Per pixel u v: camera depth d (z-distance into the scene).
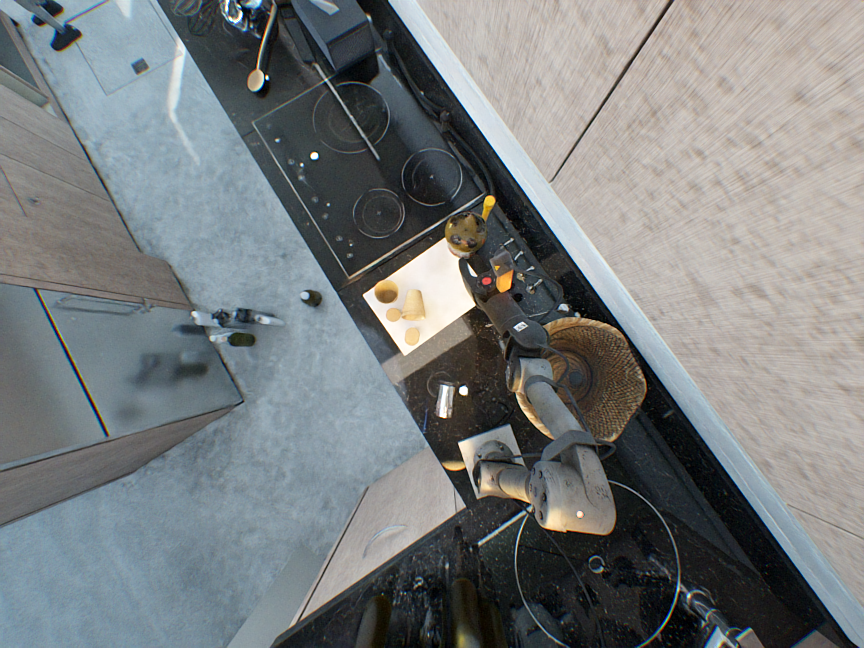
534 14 0.228
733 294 0.214
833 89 0.126
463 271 0.652
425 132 0.868
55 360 0.964
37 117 1.636
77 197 1.560
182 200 1.815
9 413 0.805
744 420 0.272
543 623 0.724
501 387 0.788
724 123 0.164
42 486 1.036
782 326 0.197
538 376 0.479
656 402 0.757
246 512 1.610
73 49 1.945
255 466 1.636
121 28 1.958
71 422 0.910
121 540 1.605
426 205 0.843
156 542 1.601
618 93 0.205
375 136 0.869
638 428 0.772
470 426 0.778
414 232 0.834
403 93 0.883
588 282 0.746
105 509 1.624
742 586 0.727
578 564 0.738
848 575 0.270
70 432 0.894
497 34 0.272
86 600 1.574
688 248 0.224
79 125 1.883
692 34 0.155
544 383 0.461
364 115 0.877
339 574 0.890
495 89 0.318
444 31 0.340
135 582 1.581
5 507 1.014
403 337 0.806
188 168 1.842
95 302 1.196
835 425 0.204
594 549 0.741
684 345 0.285
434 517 0.863
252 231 1.788
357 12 0.821
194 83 1.906
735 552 0.736
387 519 1.043
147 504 1.623
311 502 1.610
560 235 0.734
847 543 0.251
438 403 0.743
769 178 0.160
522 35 0.248
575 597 0.730
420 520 0.896
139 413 1.100
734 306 0.218
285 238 1.783
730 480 0.689
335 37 0.813
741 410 0.269
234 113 0.889
